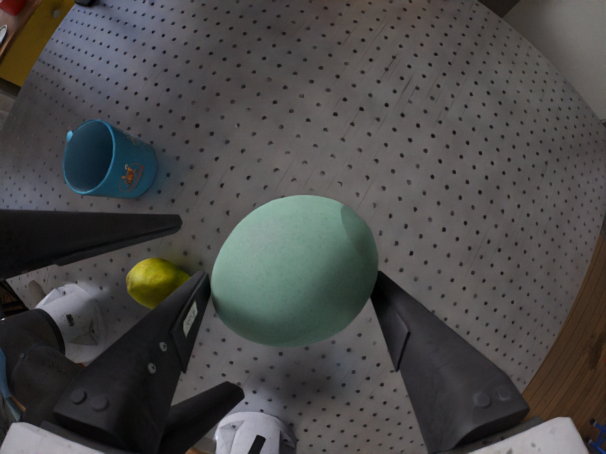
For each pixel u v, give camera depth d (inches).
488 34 13.40
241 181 13.94
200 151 14.05
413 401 2.75
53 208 14.08
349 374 14.30
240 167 13.91
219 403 3.30
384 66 13.62
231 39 13.62
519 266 14.02
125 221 2.99
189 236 14.07
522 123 13.70
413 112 13.72
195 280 4.24
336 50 13.61
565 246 13.91
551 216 13.85
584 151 13.62
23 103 13.79
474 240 13.96
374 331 14.19
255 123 13.82
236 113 13.80
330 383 14.33
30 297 14.36
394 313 3.54
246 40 13.62
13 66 19.55
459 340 2.75
